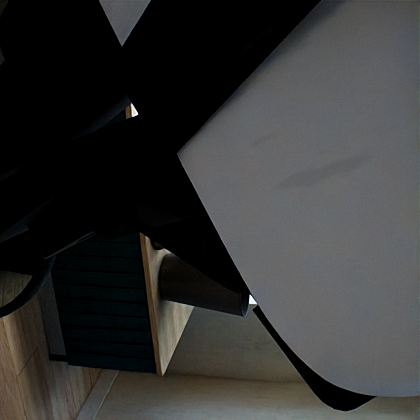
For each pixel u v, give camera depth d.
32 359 2.978
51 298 3.020
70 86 0.124
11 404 2.807
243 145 0.082
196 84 0.083
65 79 0.124
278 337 0.114
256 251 0.089
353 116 0.070
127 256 2.822
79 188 0.122
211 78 0.080
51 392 3.151
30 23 0.116
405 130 0.067
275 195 0.082
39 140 0.140
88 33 0.114
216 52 0.078
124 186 0.113
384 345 0.080
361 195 0.073
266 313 0.092
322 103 0.072
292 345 0.091
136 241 2.788
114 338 2.990
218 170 0.088
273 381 3.573
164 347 3.008
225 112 0.082
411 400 3.369
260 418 3.348
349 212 0.075
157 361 2.966
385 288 0.076
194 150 0.090
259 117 0.079
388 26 0.063
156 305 2.894
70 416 3.344
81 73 0.123
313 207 0.079
